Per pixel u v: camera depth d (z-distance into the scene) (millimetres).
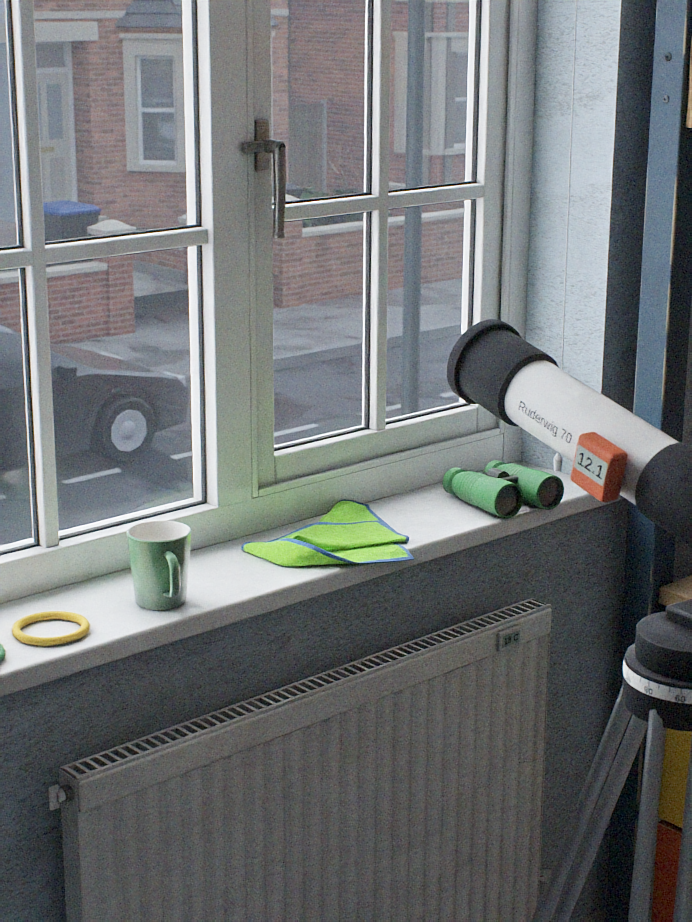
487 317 2580
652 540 2554
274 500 2342
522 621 2409
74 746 1990
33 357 2038
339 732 2195
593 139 2456
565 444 1716
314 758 2173
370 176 2371
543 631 2448
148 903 2033
